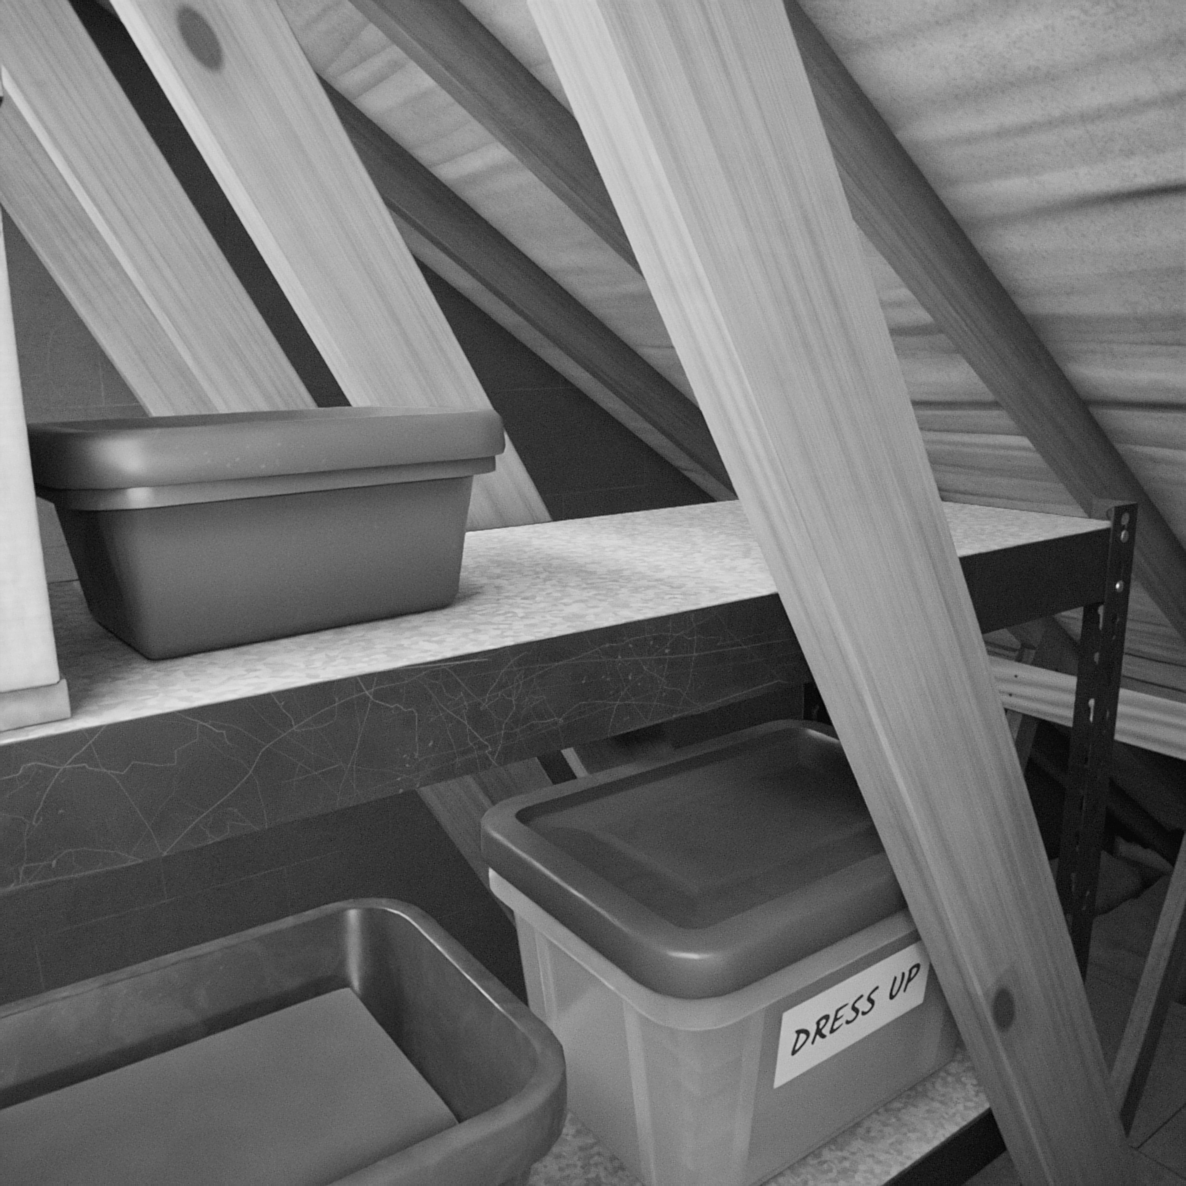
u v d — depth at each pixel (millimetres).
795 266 403
